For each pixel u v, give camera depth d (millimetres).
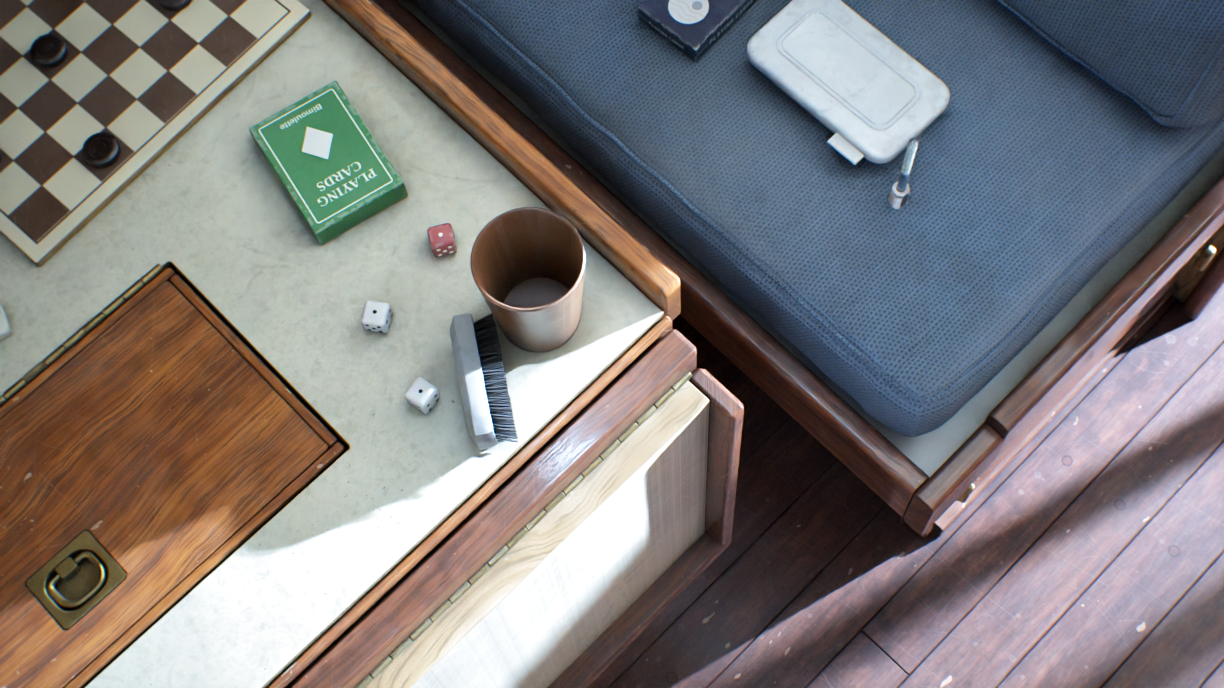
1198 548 1685
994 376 1320
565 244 979
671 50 1359
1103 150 1310
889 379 1260
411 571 978
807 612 1676
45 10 1118
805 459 1737
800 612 1677
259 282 1044
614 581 1190
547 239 987
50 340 1034
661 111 1340
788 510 1717
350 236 1054
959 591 1678
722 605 1682
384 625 958
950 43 1350
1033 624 1663
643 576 1257
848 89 1300
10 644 962
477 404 971
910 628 1666
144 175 1076
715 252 1326
